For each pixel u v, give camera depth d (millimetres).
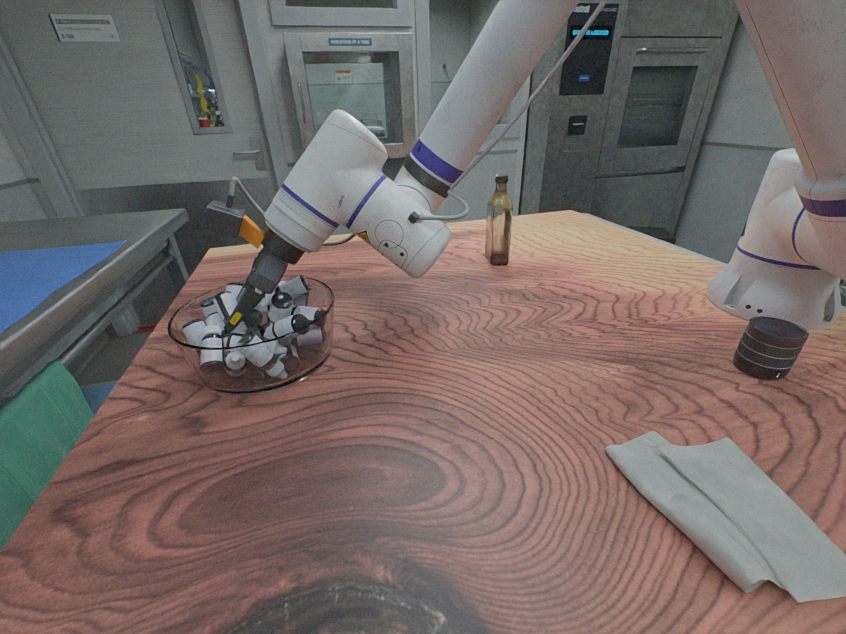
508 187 2510
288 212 539
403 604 322
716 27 2107
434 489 417
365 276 954
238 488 426
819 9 381
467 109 592
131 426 516
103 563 359
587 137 2224
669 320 720
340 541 370
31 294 716
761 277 689
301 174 533
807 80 424
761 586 325
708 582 329
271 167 2177
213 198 2178
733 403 520
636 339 667
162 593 335
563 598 322
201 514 400
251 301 560
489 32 553
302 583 338
